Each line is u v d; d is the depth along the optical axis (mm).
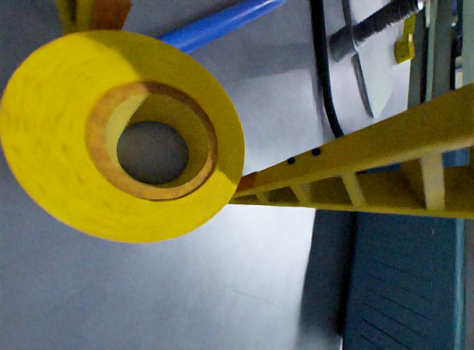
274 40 121
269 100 118
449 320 123
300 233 141
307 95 146
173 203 51
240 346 104
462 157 140
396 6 131
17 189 52
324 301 167
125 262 68
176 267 81
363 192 52
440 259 134
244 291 106
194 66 55
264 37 115
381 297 154
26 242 53
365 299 164
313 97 152
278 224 125
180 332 82
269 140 118
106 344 65
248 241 107
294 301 137
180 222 52
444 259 132
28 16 53
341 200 53
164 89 51
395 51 329
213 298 93
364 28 150
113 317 66
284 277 129
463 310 122
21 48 52
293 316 136
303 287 145
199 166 63
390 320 146
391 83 291
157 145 75
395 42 328
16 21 51
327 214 169
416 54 775
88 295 62
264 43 115
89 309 62
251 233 109
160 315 76
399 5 129
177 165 80
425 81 1001
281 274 127
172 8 79
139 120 69
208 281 91
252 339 110
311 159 52
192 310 85
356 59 211
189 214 54
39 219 54
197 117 57
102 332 64
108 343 65
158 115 67
